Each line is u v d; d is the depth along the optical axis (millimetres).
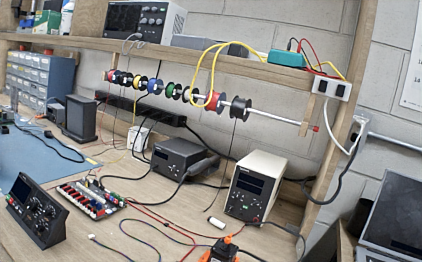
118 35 791
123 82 836
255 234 574
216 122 900
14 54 1252
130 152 924
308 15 705
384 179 544
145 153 948
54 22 1006
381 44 619
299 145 774
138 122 1070
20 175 440
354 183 704
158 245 456
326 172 493
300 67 508
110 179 690
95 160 786
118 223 491
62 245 384
